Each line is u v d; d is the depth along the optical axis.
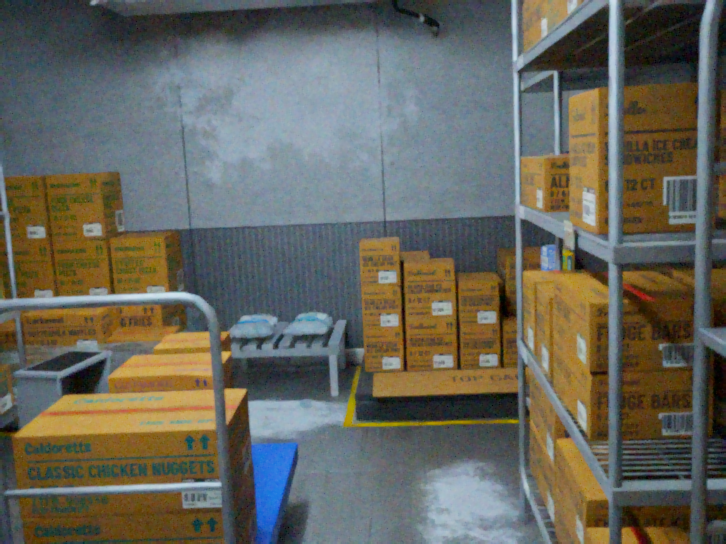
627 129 1.514
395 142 4.669
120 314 4.161
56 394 3.369
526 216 2.356
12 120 4.779
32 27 4.687
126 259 4.460
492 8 4.522
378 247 4.086
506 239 4.720
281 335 4.521
